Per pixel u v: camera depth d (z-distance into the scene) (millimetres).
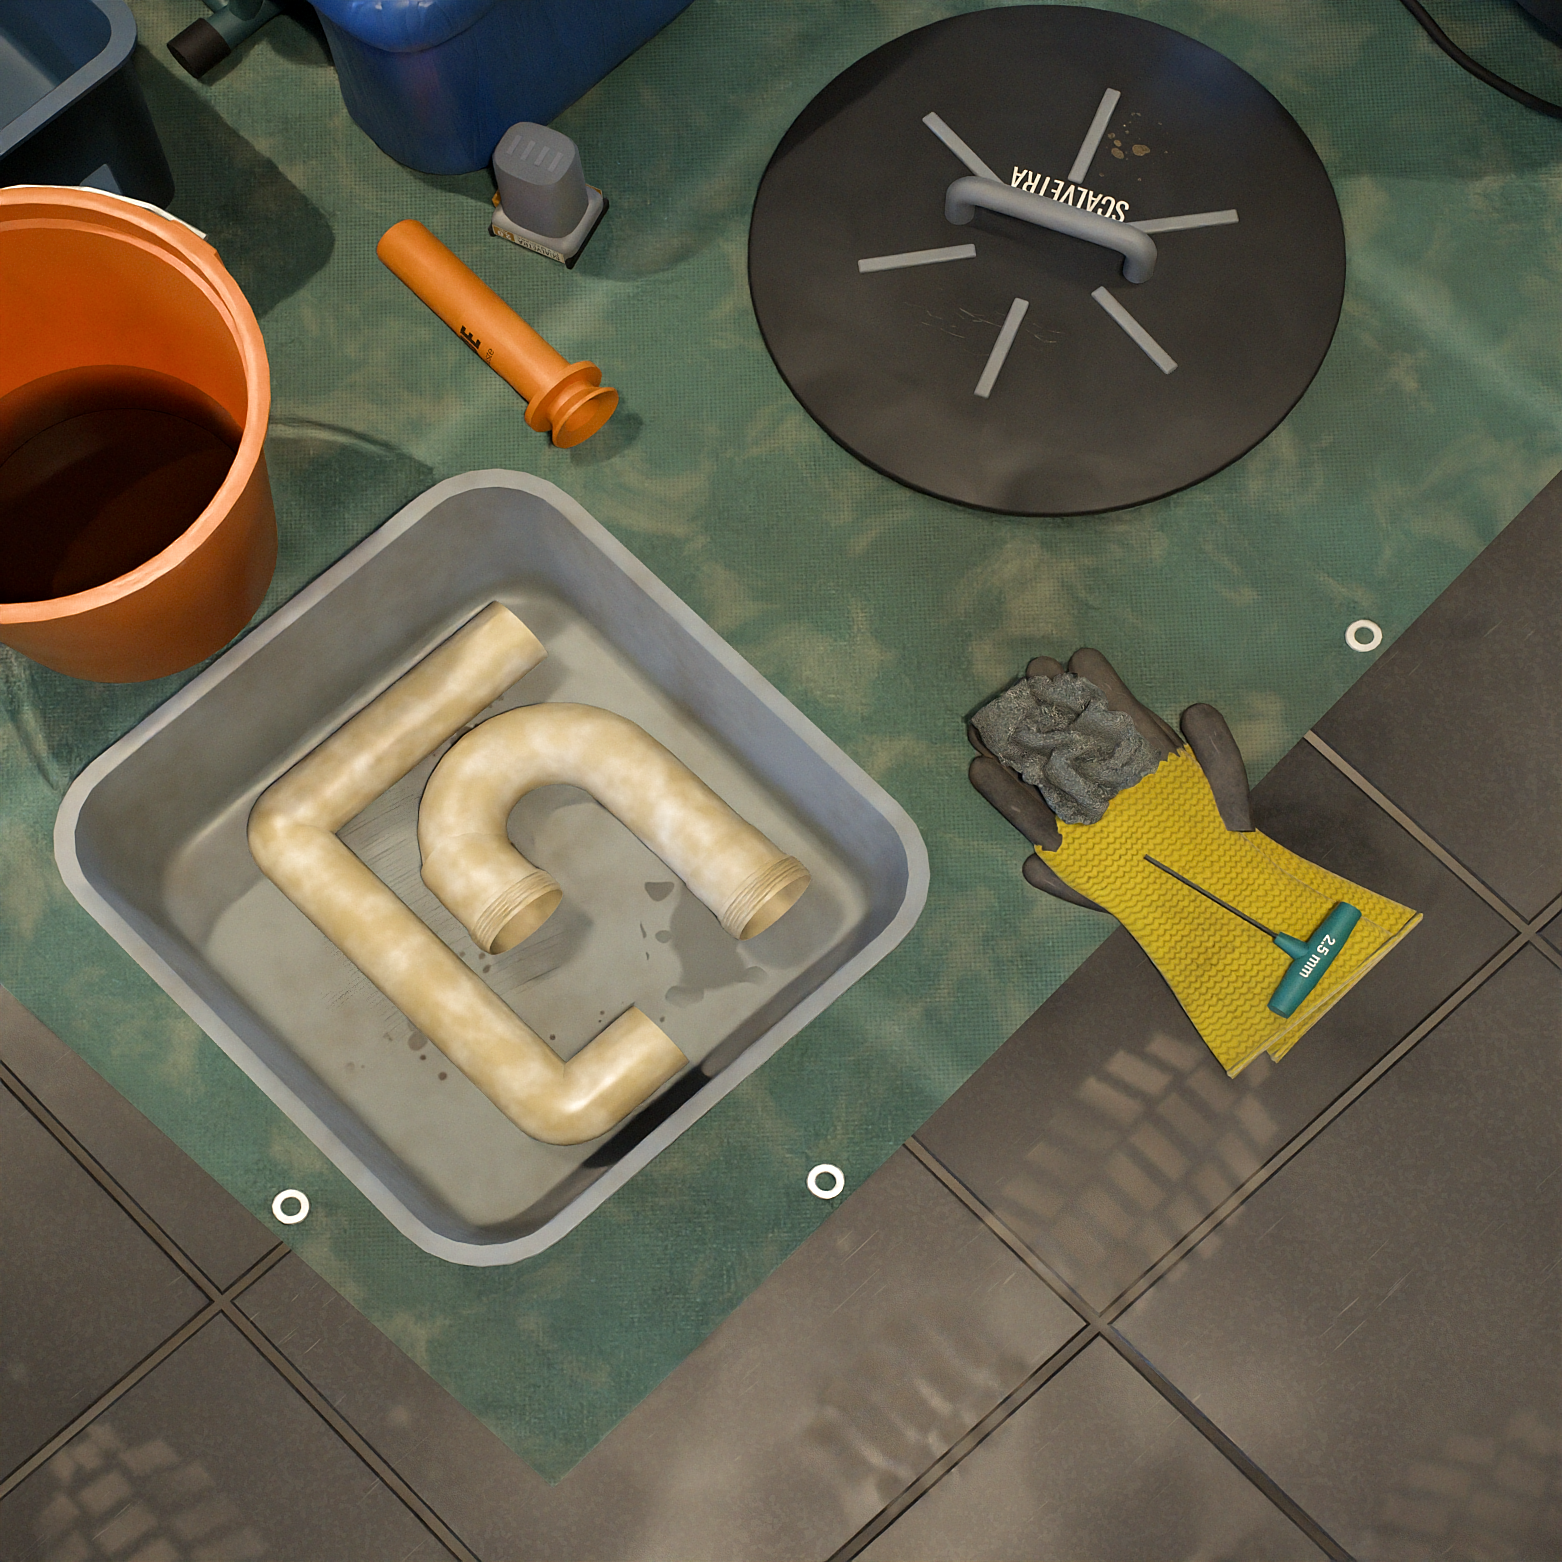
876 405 1619
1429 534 1615
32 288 1510
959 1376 1508
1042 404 1609
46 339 1558
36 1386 1518
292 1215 1534
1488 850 1572
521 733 1552
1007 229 1634
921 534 1622
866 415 1620
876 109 1662
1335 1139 1535
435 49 1530
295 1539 1495
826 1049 1551
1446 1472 1491
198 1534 1497
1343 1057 1545
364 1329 1521
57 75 1697
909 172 1645
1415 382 1639
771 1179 1534
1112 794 1557
